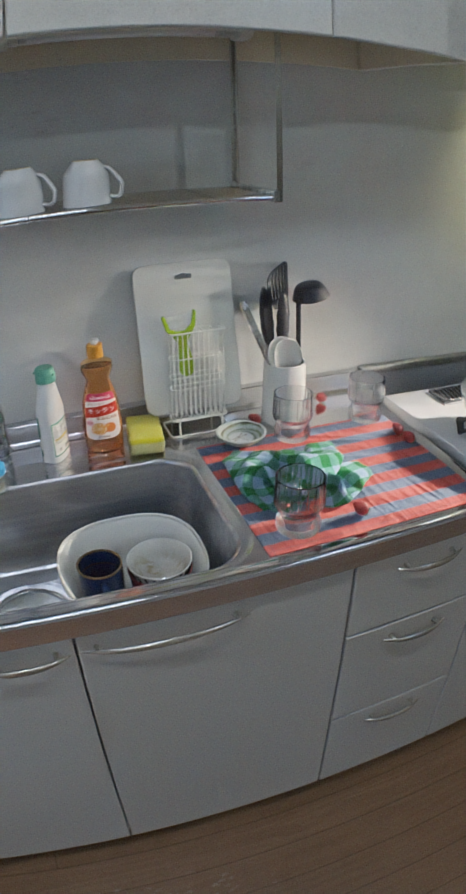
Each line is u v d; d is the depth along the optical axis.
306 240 1.252
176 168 1.097
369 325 1.399
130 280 1.172
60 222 1.074
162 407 1.245
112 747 0.978
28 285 1.108
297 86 1.085
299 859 1.162
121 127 1.025
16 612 0.808
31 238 1.069
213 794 1.160
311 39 1.031
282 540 0.940
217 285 1.216
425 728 1.337
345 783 1.345
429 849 1.143
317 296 1.205
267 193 0.979
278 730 1.111
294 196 1.198
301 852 1.178
